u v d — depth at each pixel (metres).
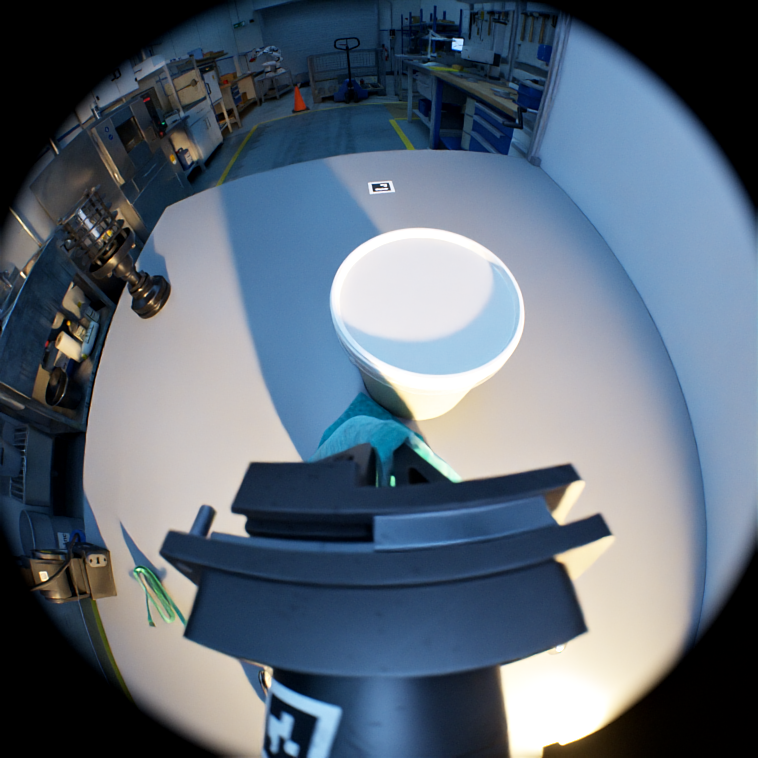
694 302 0.319
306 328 0.453
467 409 0.395
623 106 0.265
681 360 0.382
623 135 0.323
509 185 0.627
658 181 0.300
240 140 2.646
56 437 1.030
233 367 0.431
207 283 0.510
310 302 0.474
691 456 0.331
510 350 0.233
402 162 0.671
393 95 3.244
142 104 0.814
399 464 0.104
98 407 0.410
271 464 0.072
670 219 0.315
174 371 0.433
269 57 3.393
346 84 2.778
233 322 0.466
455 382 0.227
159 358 0.446
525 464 0.361
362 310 0.262
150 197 1.320
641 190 0.361
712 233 0.219
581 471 0.350
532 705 0.192
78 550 0.235
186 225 0.615
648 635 0.202
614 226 0.497
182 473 0.365
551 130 0.558
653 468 0.336
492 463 0.364
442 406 0.332
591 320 0.450
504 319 0.255
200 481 0.361
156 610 0.266
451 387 0.234
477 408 0.395
